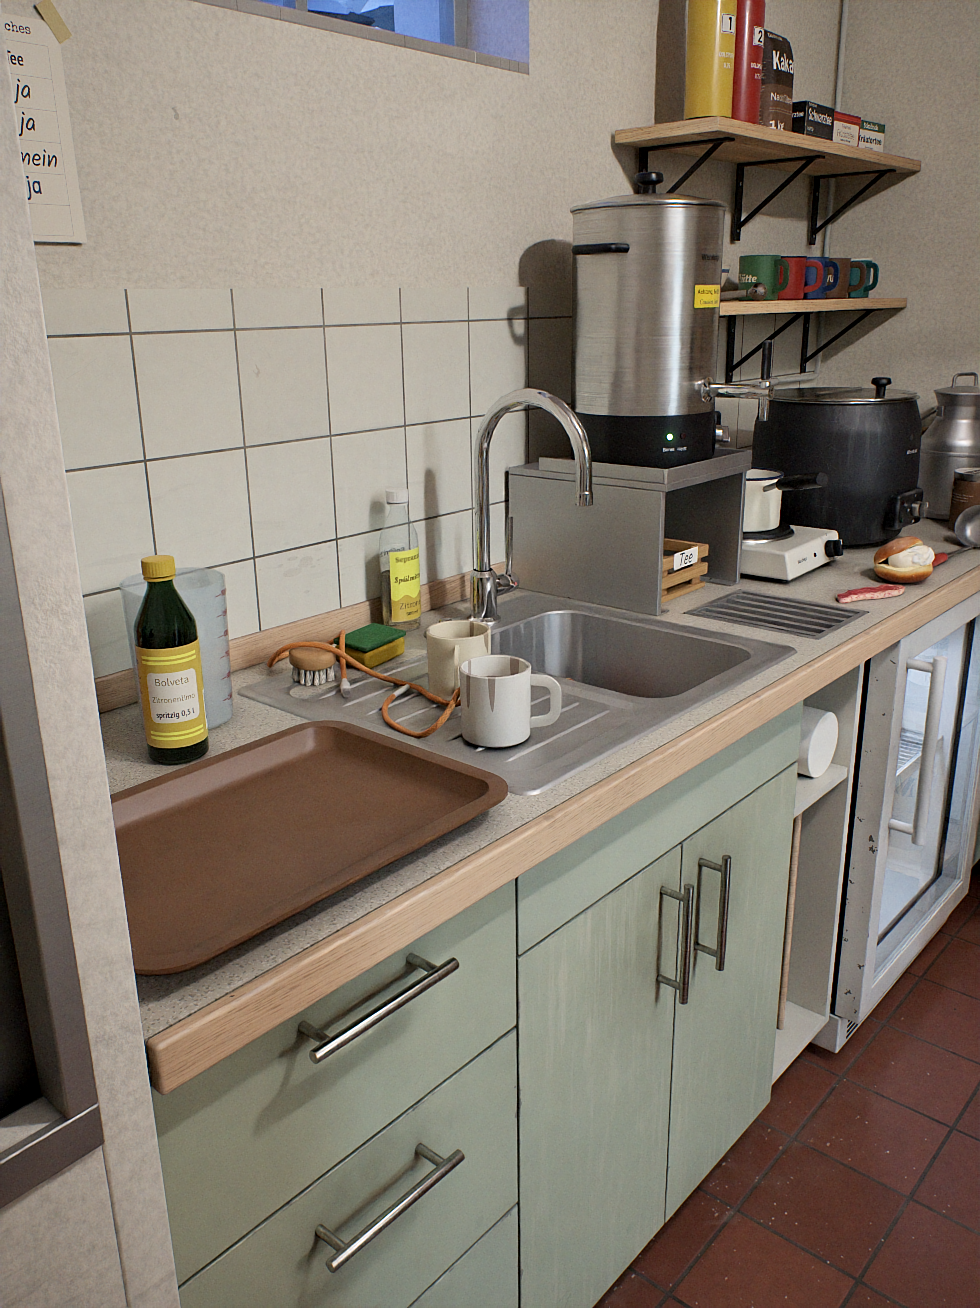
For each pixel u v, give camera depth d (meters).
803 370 2.592
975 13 2.256
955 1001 2.193
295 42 1.374
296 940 0.851
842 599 1.746
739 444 2.437
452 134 1.608
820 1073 1.998
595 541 1.739
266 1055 0.872
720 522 1.871
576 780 1.124
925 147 2.382
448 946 1.029
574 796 1.089
